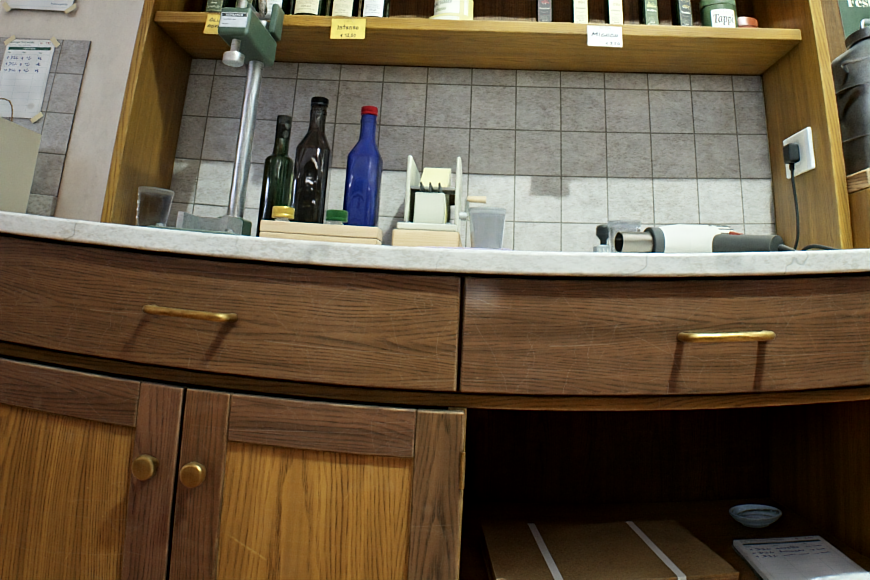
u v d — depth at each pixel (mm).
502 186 1495
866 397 786
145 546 731
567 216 1464
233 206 1217
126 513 752
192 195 1508
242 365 818
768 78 1522
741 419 1281
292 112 1576
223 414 794
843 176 1188
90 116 1598
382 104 1576
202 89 1604
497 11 1655
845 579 759
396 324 833
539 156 1517
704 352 804
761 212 1447
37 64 1643
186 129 1568
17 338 831
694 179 1483
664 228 1136
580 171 1501
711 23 1445
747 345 803
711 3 1458
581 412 1306
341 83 1599
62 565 725
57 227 876
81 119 1596
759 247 1037
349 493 762
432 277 855
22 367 817
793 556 863
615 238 1144
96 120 1594
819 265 823
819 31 1300
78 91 1615
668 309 827
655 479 1246
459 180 1263
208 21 1411
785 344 801
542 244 1444
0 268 868
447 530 736
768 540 941
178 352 825
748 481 1232
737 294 829
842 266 820
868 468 898
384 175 1513
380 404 1326
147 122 1402
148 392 805
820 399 790
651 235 1127
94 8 1710
